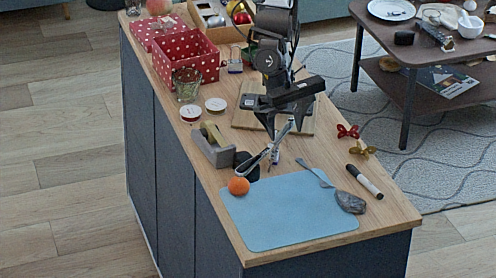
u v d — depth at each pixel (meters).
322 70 4.274
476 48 3.604
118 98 4.060
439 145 3.788
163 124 2.602
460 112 3.997
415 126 3.901
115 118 3.928
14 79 4.179
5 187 3.524
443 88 3.848
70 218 3.378
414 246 3.279
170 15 2.907
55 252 3.224
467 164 3.681
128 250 3.239
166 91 2.583
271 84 1.957
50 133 3.828
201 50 2.709
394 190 2.227
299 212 2.149
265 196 2.196
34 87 4.126
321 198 2.193
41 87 4.127
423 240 3.307
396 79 3.912
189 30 2.686
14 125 3.873
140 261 3.193
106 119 3.921
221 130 2.428
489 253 3.255
